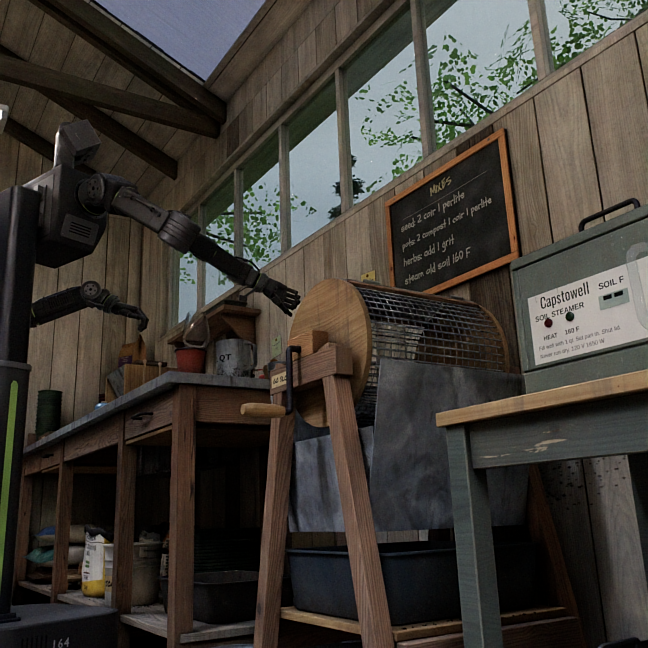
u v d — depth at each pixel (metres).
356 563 1.167
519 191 1.729
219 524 2.982
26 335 1.860
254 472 2.763
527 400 0.933
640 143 1.454
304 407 1.481
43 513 3.765
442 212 1.952
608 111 1.531
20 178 4.153
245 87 3.302
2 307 1.836
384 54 2.772
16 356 1.824
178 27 3.214
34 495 3.763
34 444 3.345
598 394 0.841
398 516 1.266
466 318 1.510
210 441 2.236
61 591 2.828
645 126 1.448
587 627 1.427
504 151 1.764
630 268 1.008
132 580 2.345
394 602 1.185
